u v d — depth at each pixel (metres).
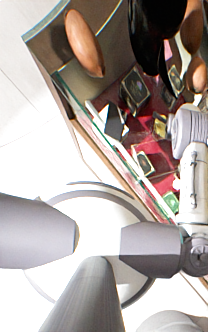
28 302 1.547
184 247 0.402
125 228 0.359
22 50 1.360
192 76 0.776
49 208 0.327
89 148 0.997
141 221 0.385
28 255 0.314
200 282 1.336
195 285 1.687
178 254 0.389
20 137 1.380
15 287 1.504
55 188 0.358
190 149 0.417
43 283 0.345
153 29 0.571
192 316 2.048
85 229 0.333
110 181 1.234
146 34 0.629
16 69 1.357
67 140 1.446
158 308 1.906
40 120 1.395
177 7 0.558
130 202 0.386
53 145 1.428
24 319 1.561
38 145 1.406
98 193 0.357
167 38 0.583
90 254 0.337
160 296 1.890
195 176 0.418
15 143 1.378
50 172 1.445
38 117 1.391
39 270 0.336
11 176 1.392
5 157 1.374
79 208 0.337
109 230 0.346
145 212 0.408
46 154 1.424
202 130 0.412
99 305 0.138
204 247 0.416
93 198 0.350
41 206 0.325
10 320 1.536
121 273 0.365
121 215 0.361
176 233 0.397
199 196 0.418
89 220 0.337
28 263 0.324
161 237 0.379
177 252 0.387
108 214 0.350
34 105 1.382
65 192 0.345
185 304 1.995
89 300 0.141
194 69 0.768
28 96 1.373
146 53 0.663
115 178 1.033
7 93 1.353
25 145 1.390
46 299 0.364
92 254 0.338
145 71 0.697
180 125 0.403
